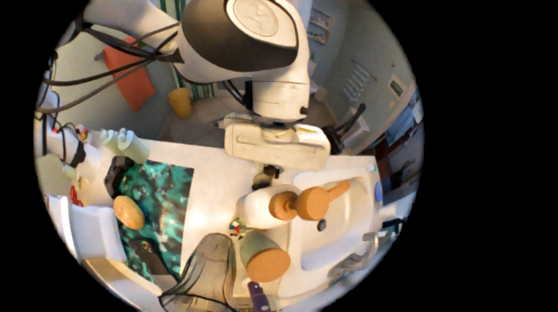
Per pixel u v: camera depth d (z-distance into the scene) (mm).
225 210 223
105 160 268
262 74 117
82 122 280
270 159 193
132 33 70
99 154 266
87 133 285
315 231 254
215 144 1305
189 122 1495
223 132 1400
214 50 57
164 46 112
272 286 85
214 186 254
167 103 1370
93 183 203
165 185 245
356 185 251
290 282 77
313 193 52
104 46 249
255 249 165
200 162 288
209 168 280
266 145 187
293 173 268
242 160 292
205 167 281
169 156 295
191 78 140
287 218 78
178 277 102
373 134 656
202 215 214
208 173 272
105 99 455
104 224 101
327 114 1676
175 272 111
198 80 139
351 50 705
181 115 1450
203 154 301
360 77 713
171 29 99
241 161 291
